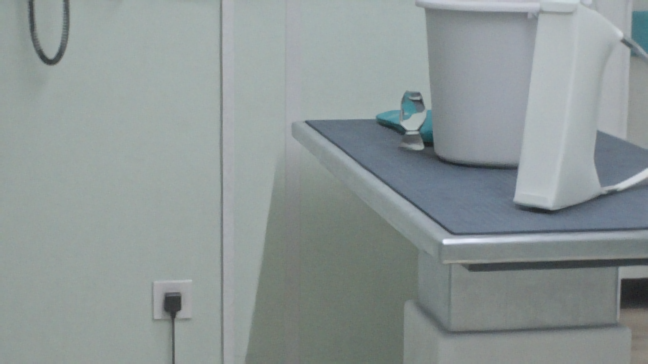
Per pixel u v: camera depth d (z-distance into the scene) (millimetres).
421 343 2676
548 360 2596
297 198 3321
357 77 3301
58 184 3222
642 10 4786
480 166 2583
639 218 2160
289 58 3265
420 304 2759
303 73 3278
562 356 2599
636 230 2102
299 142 3098
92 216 3247
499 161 2564
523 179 2211
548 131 2189
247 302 3341
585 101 2208
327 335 3387
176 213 3279
